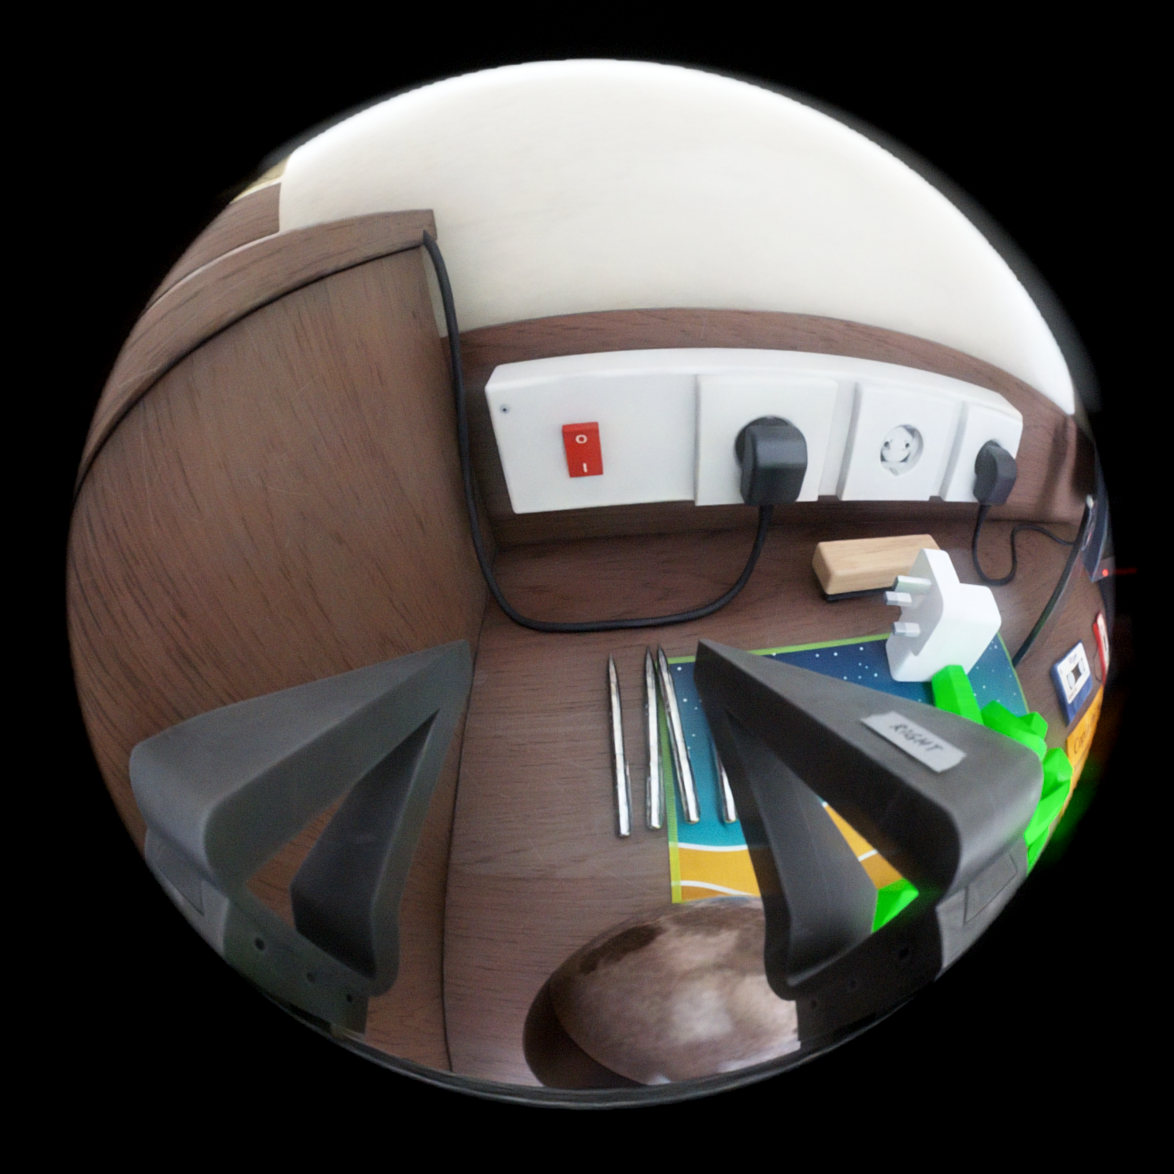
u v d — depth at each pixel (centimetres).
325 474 13.6
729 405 22.6
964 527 32.5
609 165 17.6
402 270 17.9
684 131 14.9
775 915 5.3
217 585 8.4
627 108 13.6
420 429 21.9
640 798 21.5
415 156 15.5
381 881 5.3
